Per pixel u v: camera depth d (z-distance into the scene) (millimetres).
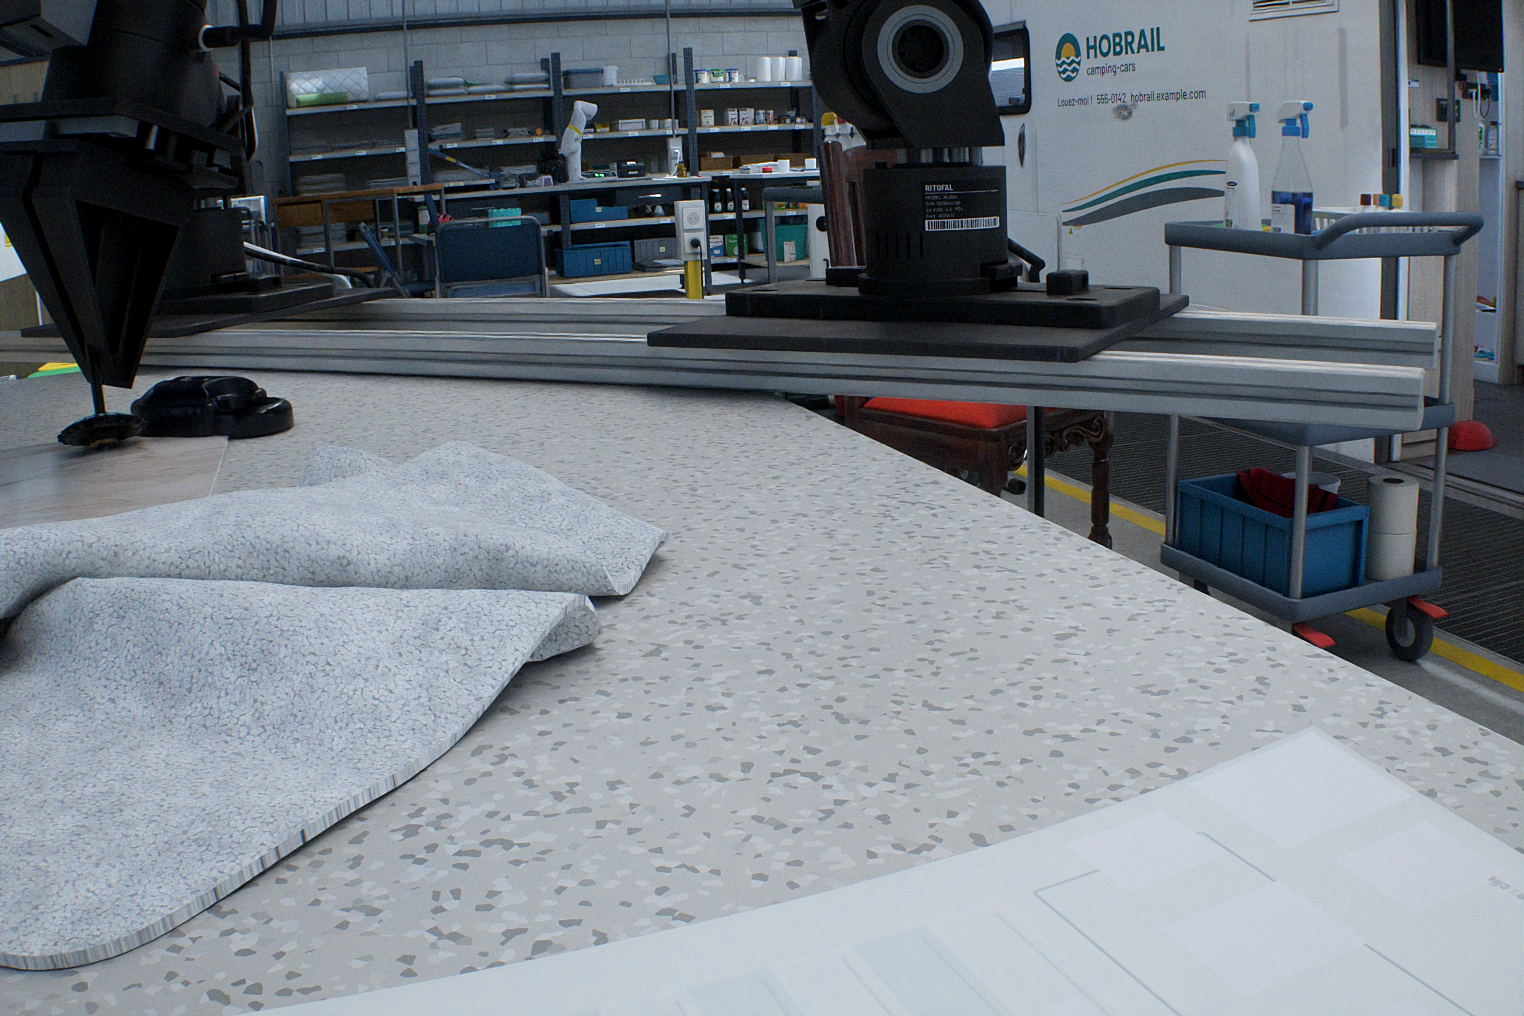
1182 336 622
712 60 12494
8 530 258
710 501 396
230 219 837
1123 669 255
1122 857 182
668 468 440
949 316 567
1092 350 502
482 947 170
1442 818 182
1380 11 3851
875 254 590
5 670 258
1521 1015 136
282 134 11303
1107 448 3086
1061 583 308
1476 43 4078
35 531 258
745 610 300
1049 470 4310
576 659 274
